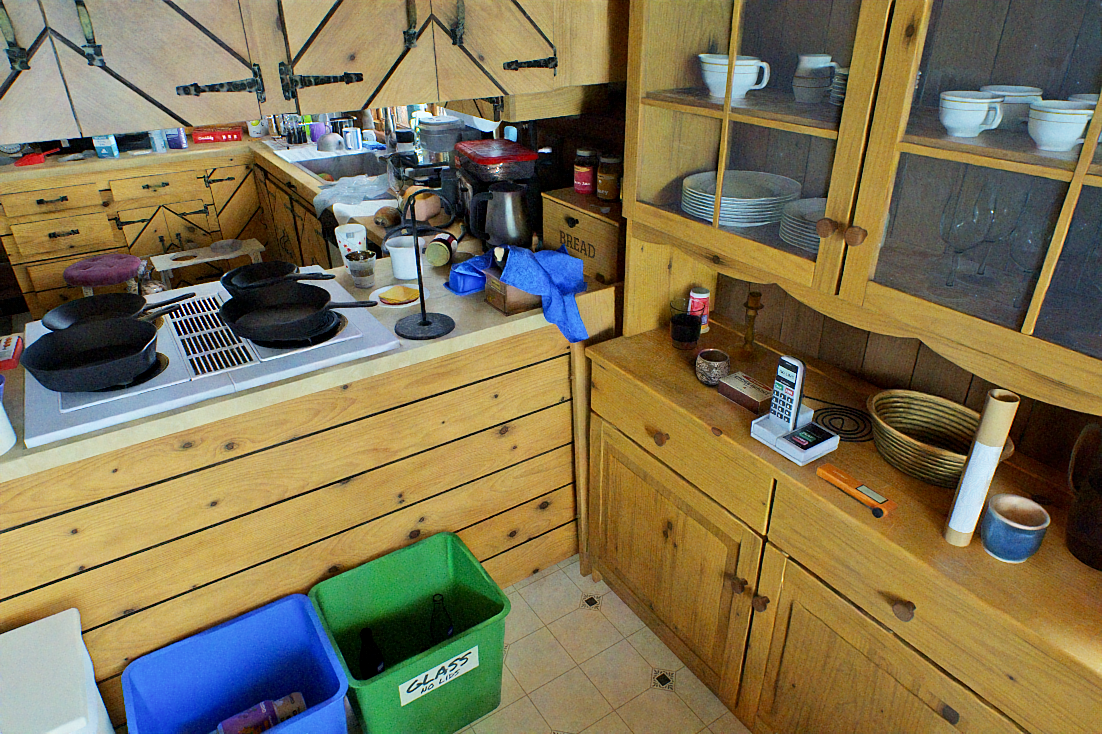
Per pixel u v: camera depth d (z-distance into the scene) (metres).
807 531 1.373
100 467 1.411
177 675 1.632
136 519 1.492
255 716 1.588
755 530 1.516
